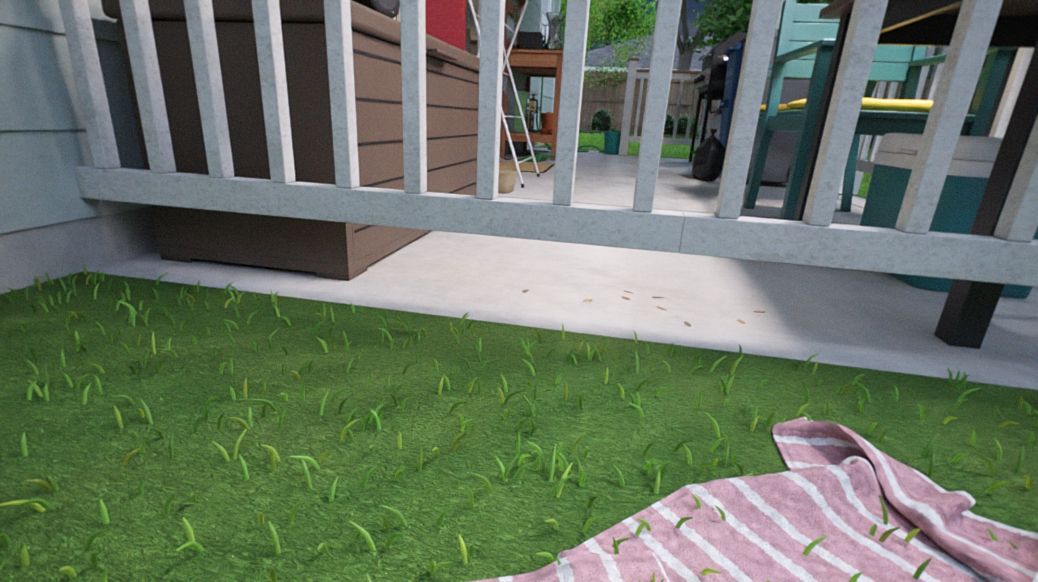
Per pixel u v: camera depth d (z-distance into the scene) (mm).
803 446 593
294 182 972
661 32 748
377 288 1065
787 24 2112
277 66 893
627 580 399
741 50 3524
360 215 938
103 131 1008
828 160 755
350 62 877
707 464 534
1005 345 929
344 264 1091
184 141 1076
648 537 453
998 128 1869
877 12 688
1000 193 833
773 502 489
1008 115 1850
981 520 473
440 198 895
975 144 1122
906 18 1212
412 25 817
